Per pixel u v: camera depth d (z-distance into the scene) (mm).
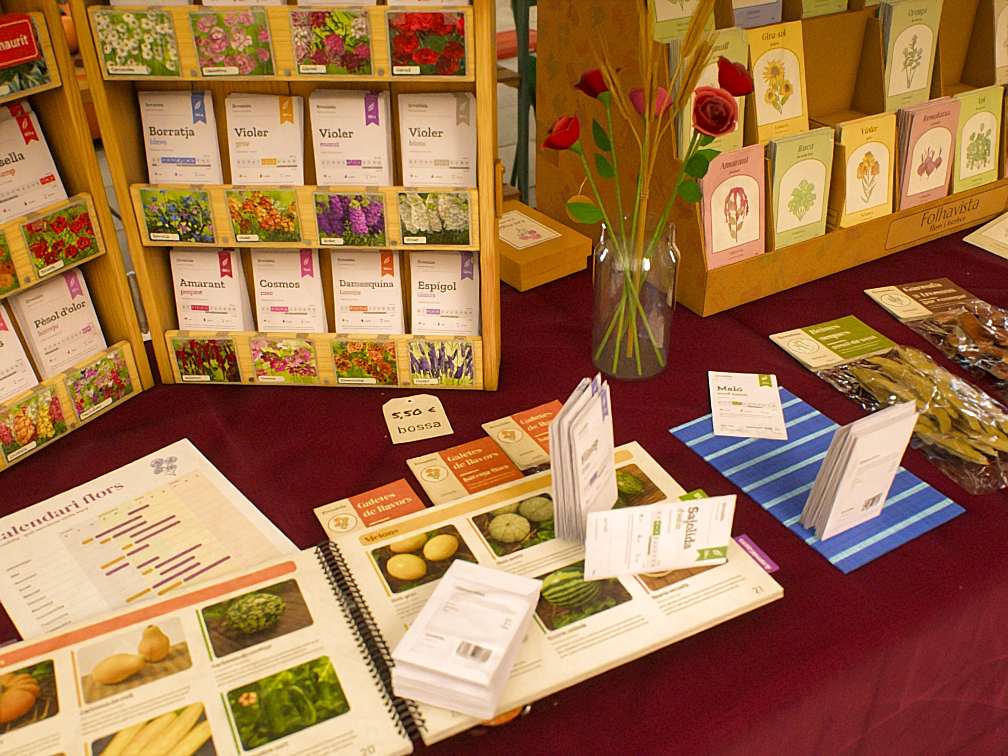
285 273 1009
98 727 649
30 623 757
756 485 884
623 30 1115
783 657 722
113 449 945
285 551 820
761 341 1101
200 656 698
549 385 1028
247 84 917
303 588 753
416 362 1005
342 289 1014
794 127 1176
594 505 782
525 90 2821
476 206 905
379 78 844
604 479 795
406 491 881
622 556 744
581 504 760
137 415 992
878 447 776
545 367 1058
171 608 737
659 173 1134
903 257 1268
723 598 736
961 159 1293
